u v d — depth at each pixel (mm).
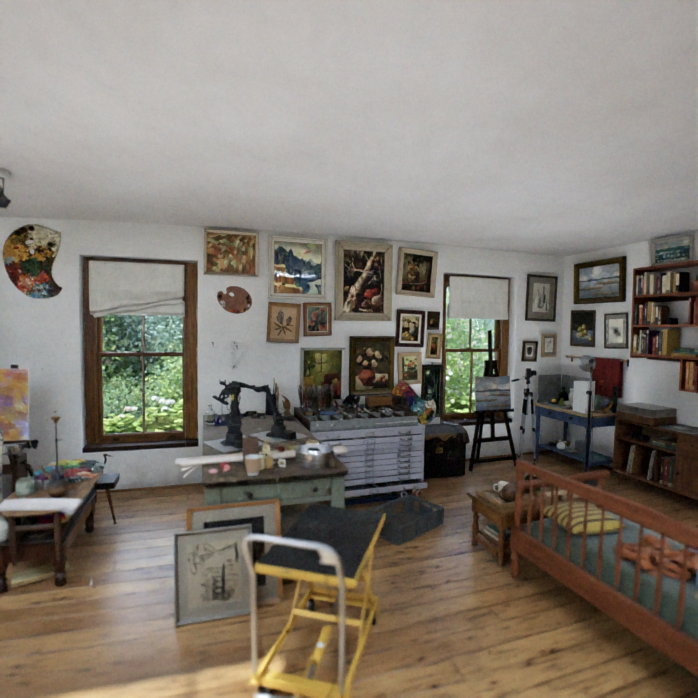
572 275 5886
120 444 4421
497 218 4094
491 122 2195
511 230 4560
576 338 5811
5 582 2626
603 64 1666
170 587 2763
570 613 2542
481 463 5540
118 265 4327
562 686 1992
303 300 4884
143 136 2397
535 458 5646
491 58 1660
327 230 4725
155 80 1837
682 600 1857
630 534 2640
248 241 4640
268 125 2270
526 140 2394
